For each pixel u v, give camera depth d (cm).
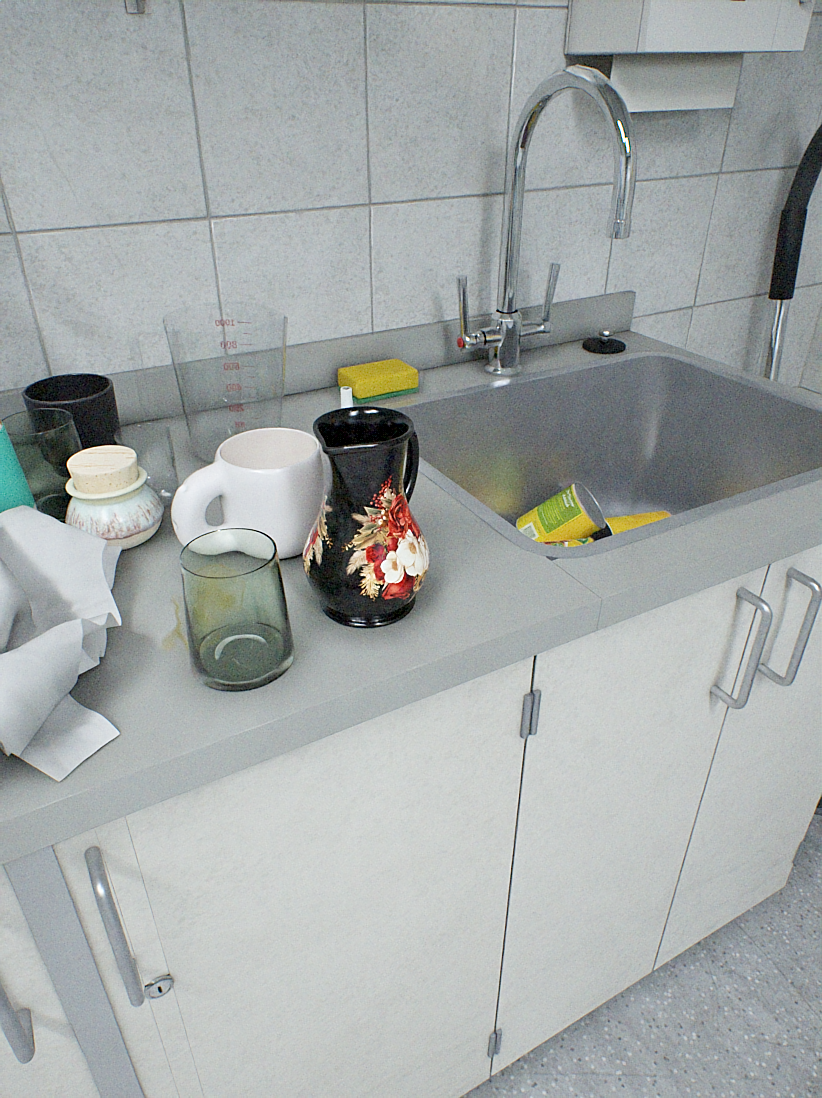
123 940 51.6
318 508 65.6
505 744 69.7
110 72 77.4
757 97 118.1
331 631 58.7
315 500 64.8
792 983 126.5
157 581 64.5
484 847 76.1
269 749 51.8
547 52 98.5
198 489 61.8
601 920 98.0
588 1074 115.1
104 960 57.2
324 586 56.6
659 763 86.0
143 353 91.3
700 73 102.7
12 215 78.9
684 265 126.7
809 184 124.6
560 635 61.8
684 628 75.4
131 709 51.6
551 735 72.7
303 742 53.1
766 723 94.8
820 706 100.4
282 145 88.2
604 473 120.3
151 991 61.0
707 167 119.7
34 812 44.9
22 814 44.5
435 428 101.0
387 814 65.9
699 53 101.2
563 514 107.6
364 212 96.5
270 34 82.6
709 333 137.2
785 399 98.9
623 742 79.9
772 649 86.5
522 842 79.3
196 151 84.3
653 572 65.4
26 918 51.3
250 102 84.6
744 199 126.5
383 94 91.1
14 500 63.8
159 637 58.1
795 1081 114.5
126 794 47.6
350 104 89.8
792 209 127.3
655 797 89.4
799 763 106.0
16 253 80.6
